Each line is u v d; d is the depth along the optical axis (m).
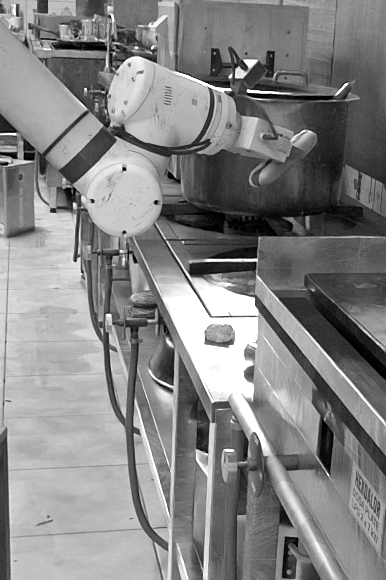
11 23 6.779
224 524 1.466
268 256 1.293
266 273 1.300
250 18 2.995
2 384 3.026
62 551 2.127
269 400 1.263
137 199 1.286
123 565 2.087
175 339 1.723
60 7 7.382
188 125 1.427
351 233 2.528
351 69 3.069
